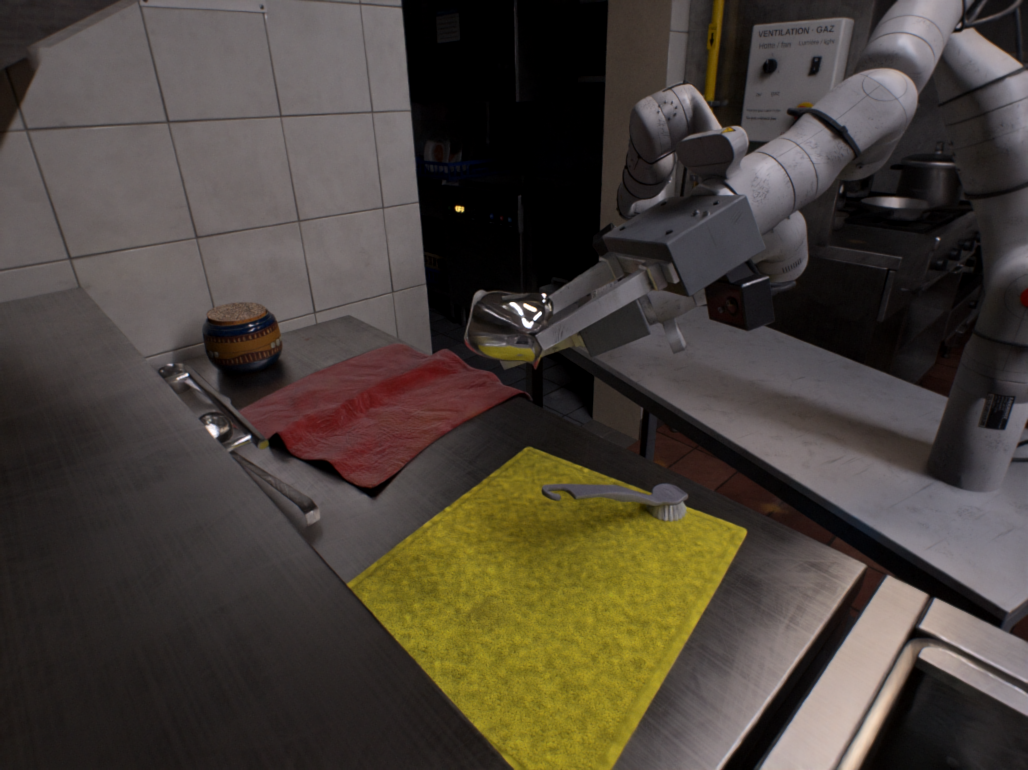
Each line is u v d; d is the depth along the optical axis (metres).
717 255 0.489
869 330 1.823
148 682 0.305
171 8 0.968
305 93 1.157
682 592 0.575
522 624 0.544
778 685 0.487
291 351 1.149
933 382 2.931
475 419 0.896
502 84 2.799
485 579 0.596
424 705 0.292
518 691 0.483
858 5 1.550
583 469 0.766
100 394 0.609
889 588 0.578
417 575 0.602
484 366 3.205
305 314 1.299
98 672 0.310
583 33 2.925
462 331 3.682
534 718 0.461
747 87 1.757
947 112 0.705
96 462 0.494
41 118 0.898
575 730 0.452
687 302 0.754
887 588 0.578
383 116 1.284
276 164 1.161
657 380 1.147
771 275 0.746
